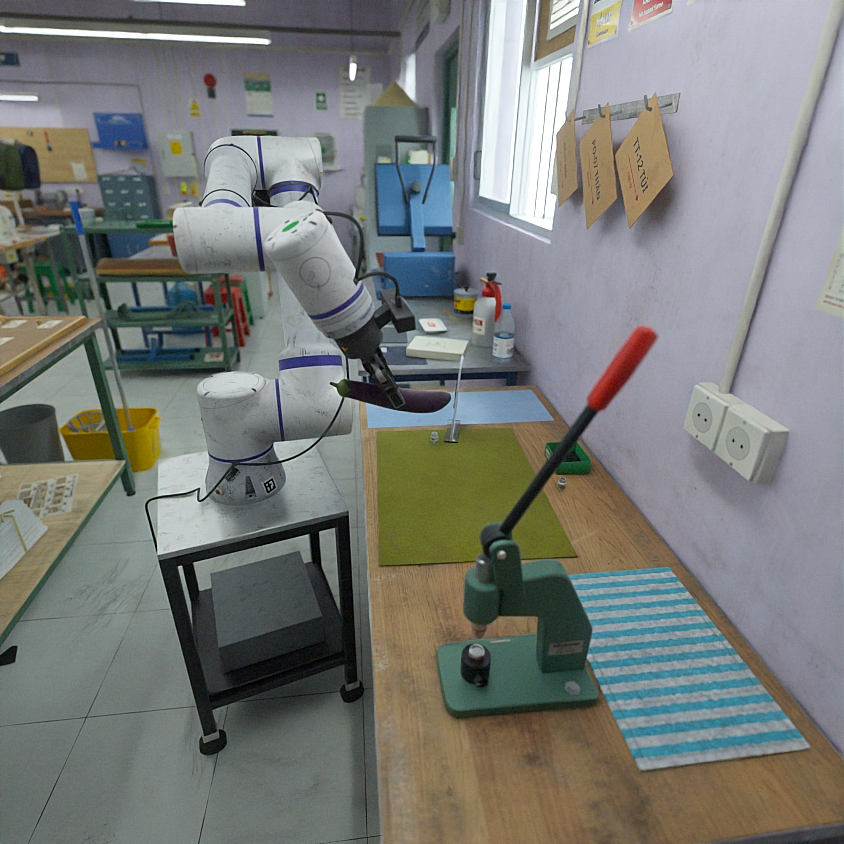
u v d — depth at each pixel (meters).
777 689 0.765
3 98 6.065
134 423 2.846
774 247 0.764
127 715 1.545
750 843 0.602
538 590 0.683
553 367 1.632
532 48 1.910
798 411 0.734
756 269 0.776
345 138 7.042
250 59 6.532
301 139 1.285
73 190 6.877
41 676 1.654
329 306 0.780
